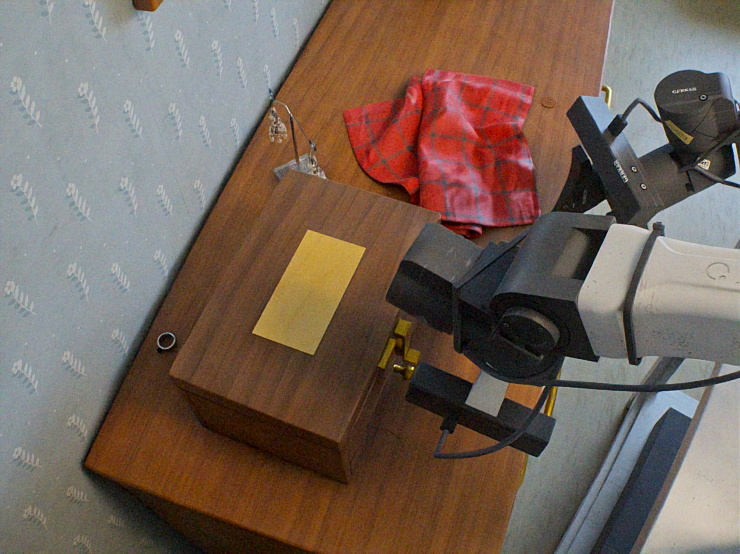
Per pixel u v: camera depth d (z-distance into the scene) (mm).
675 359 1367
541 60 1017
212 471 711
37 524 671
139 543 939
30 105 522
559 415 1630
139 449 724
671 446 1324
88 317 692
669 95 602
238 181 908
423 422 735
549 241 423
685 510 650
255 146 938
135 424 739
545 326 405
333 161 921
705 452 680
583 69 1007
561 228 425
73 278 649
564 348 425
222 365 627
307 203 718
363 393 617
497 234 855
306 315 651
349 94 984
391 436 728
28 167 542
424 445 722
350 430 615
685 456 680
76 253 644
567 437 1601
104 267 699
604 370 1686
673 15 2397
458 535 672
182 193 826
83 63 573
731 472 667
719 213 1924
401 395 752
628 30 2345
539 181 897
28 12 485
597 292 380
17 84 500
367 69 1011
